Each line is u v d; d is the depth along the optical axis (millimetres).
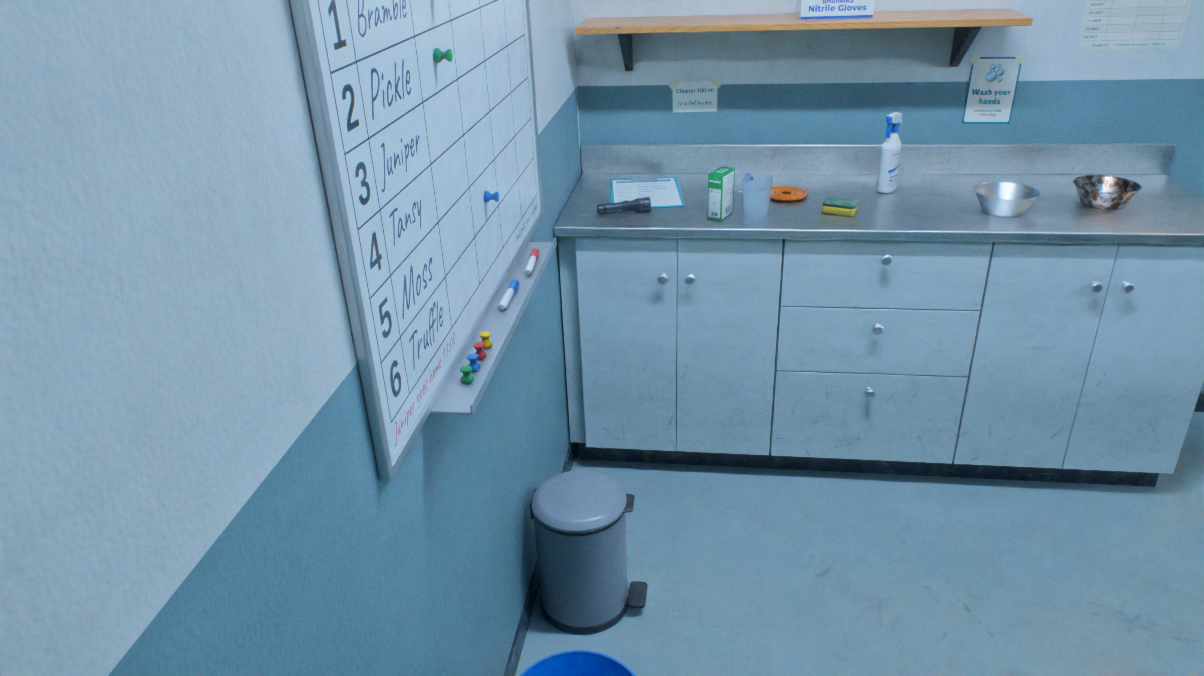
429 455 1476
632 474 2914
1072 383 2553
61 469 639
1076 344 2495
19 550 602
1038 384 2569
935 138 2821
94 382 671
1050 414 2609
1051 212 2479
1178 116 2694
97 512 678
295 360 993
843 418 2710
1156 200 2539
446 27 1466
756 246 2488
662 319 2635
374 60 1165
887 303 2514
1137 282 2389
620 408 2803
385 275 1225
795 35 2733
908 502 2727
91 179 662
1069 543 2530
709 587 2421
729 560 2517
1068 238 2336
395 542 1327
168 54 750
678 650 2221
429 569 1493
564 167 2698
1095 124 2736
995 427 2653
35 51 604
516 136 1995
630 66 2802
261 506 927
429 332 1422
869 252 2451
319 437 1060
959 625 2263
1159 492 2726
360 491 1189
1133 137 2739
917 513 2677
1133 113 2707
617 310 2641
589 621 2263
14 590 599
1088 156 2765
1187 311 2407
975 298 2472
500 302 1773
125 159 699
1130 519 2615
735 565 2497
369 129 1155
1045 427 2631
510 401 2060
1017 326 2494
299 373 1004
